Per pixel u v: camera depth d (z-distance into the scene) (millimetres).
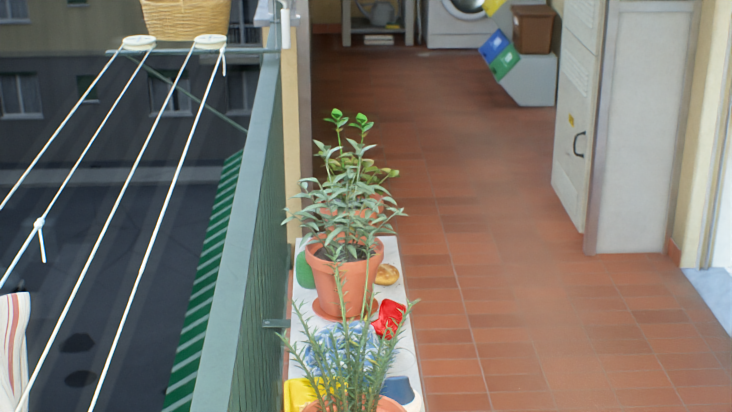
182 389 5004
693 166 3749
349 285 1962
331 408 1428
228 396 1355
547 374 3213
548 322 3523
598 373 3217
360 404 1433
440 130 5471
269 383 2542
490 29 7056
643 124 3824
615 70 3734
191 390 4932
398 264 2260
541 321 3530
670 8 3634
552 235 4200
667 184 3928
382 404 1498
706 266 3884
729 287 3761
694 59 3709
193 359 5233
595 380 3179
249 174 2124
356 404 1397
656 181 3921
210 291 5914
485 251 4058
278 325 2116
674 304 3640
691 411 3018
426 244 4122
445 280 3823
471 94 6101
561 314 3576
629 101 3785
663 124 3827
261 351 2261
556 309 3610
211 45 2889
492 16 6060
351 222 2014
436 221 4337
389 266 2169
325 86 6269
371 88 6225
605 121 3792
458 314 3578
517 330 3472
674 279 3824
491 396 3099
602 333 3451
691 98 3755
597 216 3950
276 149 3083
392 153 5133
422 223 4318
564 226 4285
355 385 1381
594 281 3811
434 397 3095
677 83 3764
